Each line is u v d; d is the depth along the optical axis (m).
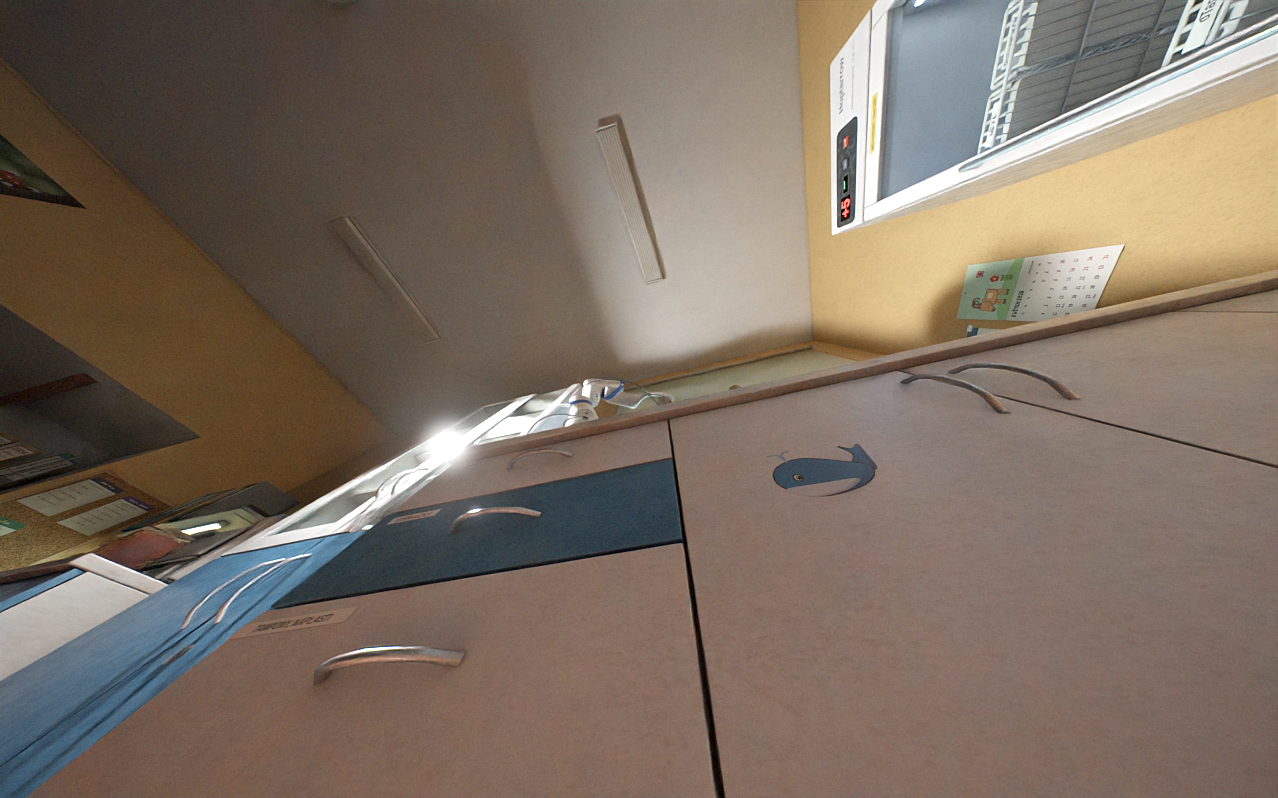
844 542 0.202
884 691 0.129
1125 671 0.118
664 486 0.316
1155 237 0.730
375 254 2.110
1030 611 0.143
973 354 0.442
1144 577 0.144
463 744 0.148
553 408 1.167
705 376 2.281
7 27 1.550
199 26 1.562
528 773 0.132
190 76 1.658
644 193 1.989
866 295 1.764
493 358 2.606
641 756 0.129
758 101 1.760
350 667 0.204
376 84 1.690
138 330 1.744
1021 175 0.754
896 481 0.242
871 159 0.804
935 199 0.790
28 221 1.529
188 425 1.806
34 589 0.491
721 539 0.230
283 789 0.148
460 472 0.500
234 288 2.210
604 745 0.135
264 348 2.264
